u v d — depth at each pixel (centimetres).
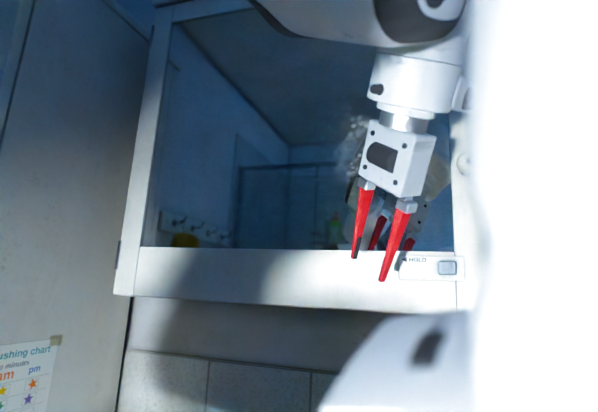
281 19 36.6
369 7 28.4
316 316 71.7
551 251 7.5
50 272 64.7
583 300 7.2
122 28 82.2
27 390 60.3
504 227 8.5
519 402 8.5
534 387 8.1
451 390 10.5
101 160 75.9
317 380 68.1
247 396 71.1
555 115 6.7
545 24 6.6
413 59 36.0
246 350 74.1
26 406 60.1
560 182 6.8
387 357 13.4
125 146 82.3
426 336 13.5
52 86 66.0
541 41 6.7
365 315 69.2
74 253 69.3
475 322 10.4
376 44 32.1
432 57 35.6
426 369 11.8
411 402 10.7
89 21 73.9
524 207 7.6
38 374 62.1
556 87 6.6
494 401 9.4
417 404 10.5
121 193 80.8
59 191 66.7
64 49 68.4
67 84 68.8
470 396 10.0
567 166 6.7
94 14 75.1
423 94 36.8
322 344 70.2
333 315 70.8
